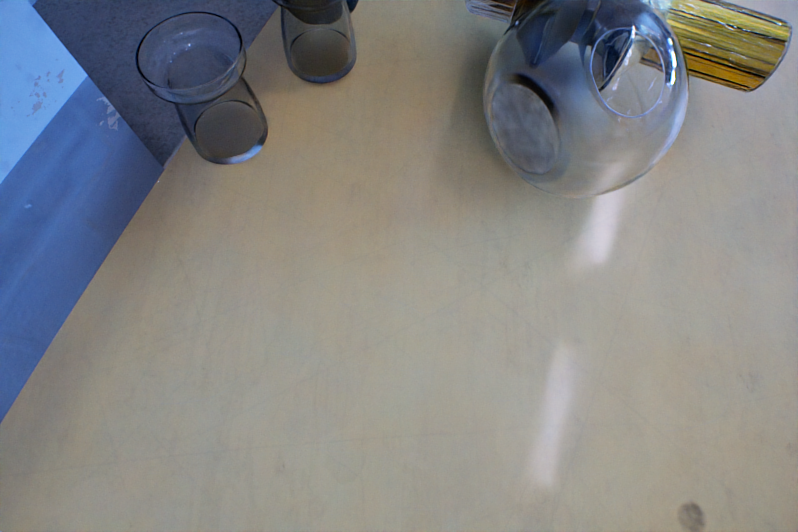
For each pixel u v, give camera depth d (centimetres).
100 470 39.5
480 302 46.3
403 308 45.9
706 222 50.5
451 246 48.5
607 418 42.5
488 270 47.6
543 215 50.2
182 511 38.6
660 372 44.2
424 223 49.4
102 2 59.7
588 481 40.5
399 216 49.6
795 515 39.7
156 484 39.3
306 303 45.8
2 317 37.1
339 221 49.2
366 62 57.4
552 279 47.5
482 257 48.1
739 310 46.8
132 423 41.1
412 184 51.1
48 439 40.3
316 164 51.7
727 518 39.5
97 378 42.4
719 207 51.3
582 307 46.5
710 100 57.1
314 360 43.7
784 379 44.3
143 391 42.1
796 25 63.0
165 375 42.7
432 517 39.1
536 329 45.5
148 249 47.3
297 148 52.4
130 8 59.4
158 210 49.0
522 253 48.4
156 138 51.9
